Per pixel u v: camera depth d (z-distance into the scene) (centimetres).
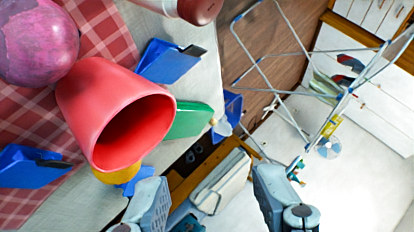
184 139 64.2
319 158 401.9
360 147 403.0
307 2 267.1
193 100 54.8
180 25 37.3
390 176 379.5
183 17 21.1
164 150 60.0
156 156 59.0
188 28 39.0
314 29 342.0
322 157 371.0
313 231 8.1
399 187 371.3
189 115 51.6
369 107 369.4
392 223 351.3
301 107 440.2
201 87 53.7
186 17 20.8
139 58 35.6
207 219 378.5
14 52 16.6
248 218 374.4
